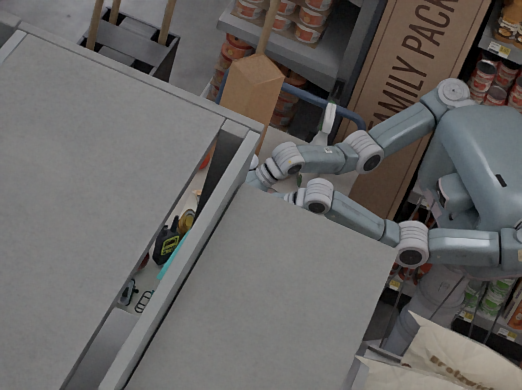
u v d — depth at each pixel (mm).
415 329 4037
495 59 4157
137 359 1922
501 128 3642
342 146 3633
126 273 1954
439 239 3431
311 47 4251
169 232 3489
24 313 1860
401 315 4087
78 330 1863
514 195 3471
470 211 3679
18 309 1862
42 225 1978
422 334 1893
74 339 1850
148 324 1902
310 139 4010
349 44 4124
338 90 4230
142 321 1903
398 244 3421
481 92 4143
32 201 2006
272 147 3967
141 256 1989
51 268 1927
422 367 1917
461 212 3684
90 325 1874
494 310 4660
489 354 1863
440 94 3741
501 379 1861
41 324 1854
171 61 4254
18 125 2108
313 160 3506
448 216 3731
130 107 2196
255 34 4231
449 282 3879
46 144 2094
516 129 3653
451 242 3422
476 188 3521
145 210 2048
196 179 3802
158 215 2047
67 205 2017
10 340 1823
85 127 2140
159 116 2198
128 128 2161
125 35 4159
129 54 4102
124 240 1996
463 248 3413
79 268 1939
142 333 1888
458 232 3445
